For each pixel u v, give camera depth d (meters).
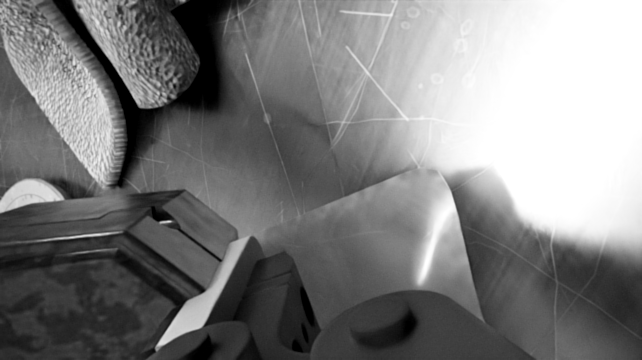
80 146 0.214
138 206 0.079
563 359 0.108
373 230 0.110
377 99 0.134
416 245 0.104
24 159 0.255
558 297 0.108
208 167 0.175
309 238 0.122
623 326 0.102
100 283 0.063
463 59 0.119
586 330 0.105
